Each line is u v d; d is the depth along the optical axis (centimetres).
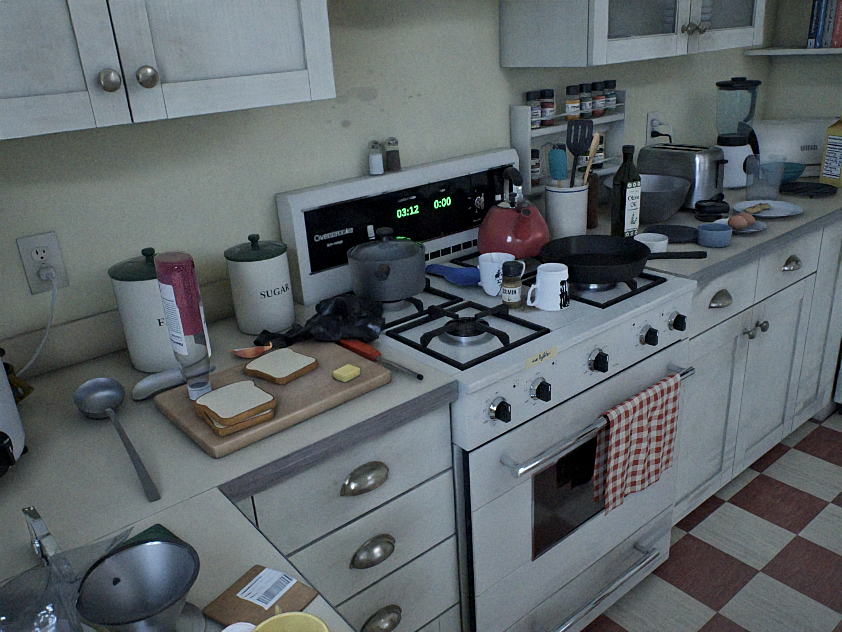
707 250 191.2
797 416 251.8
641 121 251.3
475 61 196.0
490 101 203.4
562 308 159.1
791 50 267.6
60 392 135.0
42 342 137.0
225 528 94.0
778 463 251.4
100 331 148.4
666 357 172.5
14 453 109.3
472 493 138.1
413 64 183.2
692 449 206.7
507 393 137.5
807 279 225.8
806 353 241.7
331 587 126.4
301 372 130.0
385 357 140.6
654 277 174.9
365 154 181.0
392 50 178.0
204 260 160.8
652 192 209.1
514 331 151.8
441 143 195.9
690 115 269.8
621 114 230.8
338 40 167.8
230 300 165.5
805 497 233.1
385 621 135.2
